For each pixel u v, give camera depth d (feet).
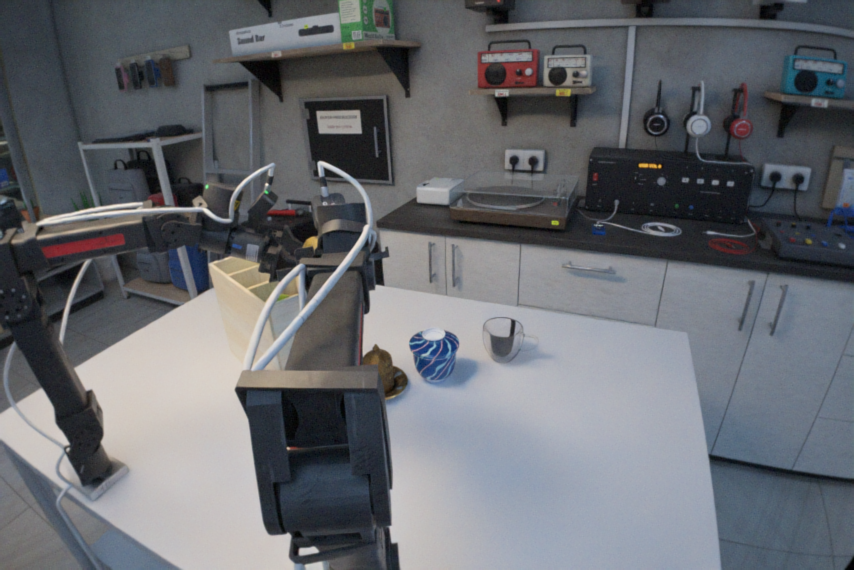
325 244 1.780
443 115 6.674
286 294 3.150
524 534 2.117
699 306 4.445
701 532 2.014
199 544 2.112
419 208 6.083
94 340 8.600
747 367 4.447
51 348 2.090
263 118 8.113
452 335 3.217
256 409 0.917
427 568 1.986
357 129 7.254
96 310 9.826
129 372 3.499
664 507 2.175
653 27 5.105
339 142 7.495
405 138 7.080
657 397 2.951
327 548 1.132
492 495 2.343
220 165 9.038
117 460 2.556
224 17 7.619
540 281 5.102
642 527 2.085
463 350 3.595
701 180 4.909
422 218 5.663
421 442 2.722
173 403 3.137
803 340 4.095
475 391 3.131
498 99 5.902
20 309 1.916
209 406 3.102
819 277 3.779
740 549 4.101
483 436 2.741
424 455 2.626
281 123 7.985
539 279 5.098
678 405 2.860
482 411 2.944
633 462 2.468
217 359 3.639
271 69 7.451
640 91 5.451
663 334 3.640
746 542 4.159
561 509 2.231
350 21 5.591
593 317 4.996
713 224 4.965
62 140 10.489
